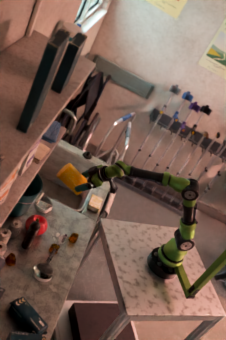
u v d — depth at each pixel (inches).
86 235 81.11
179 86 143.63
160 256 79.55
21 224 71.72
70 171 72.46
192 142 147.87
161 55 138.65
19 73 52.50
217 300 83.16
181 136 147.76
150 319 74.33
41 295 67.05
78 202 102.69
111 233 83.09
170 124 145.32
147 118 152.74
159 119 151.34
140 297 74.69
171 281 81.11
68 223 81.21
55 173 102.36
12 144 42.04
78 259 75.89
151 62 140.60
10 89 48.99
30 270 69.50
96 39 139.48
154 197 160.88
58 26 79.08
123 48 139.58
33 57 57.19
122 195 155.71
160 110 138.69
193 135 151.85
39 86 40.79
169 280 81.06
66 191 103.58
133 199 157.01
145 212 154.68
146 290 76.52
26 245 71.43
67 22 77.54
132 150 161.68
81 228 81.85
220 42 132.74
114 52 140.91
